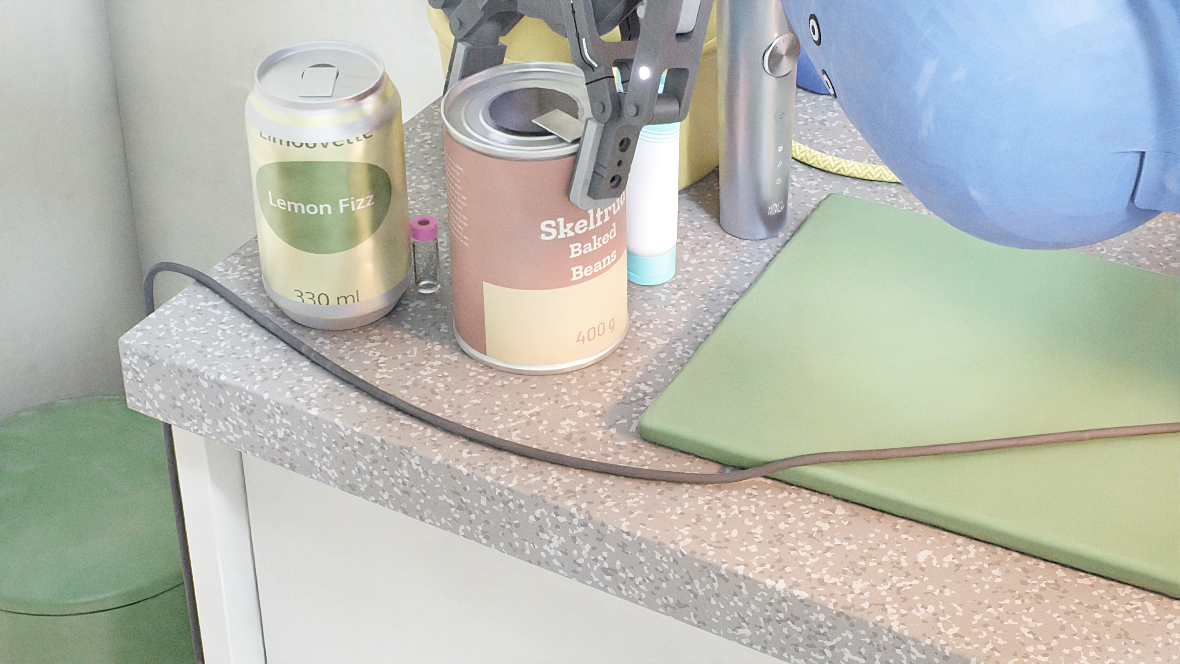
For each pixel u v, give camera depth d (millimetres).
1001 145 595
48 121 1929
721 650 1057
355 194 1064
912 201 1188
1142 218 621
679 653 1072
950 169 604
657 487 1013
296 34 1851
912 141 607
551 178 1024
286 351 1096
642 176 1100
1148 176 600
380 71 1069
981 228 619
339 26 1824
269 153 1058
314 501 1154
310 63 1076
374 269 1089
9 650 1767
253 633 1227
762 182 1144
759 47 1103
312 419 1062
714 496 1007
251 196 1966
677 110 999
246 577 1207
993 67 586
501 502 1023
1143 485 988
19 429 1867
